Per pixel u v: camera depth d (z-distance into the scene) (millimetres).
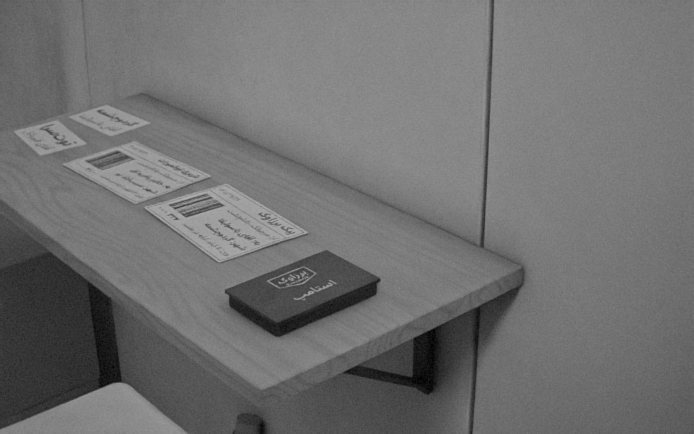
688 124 827
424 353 1137
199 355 889
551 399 1031
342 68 1128
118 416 675
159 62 1405
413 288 971
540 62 926
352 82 1123
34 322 1583
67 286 1606
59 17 1597
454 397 1141
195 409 1608
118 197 1148
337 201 1136
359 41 1096
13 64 1779
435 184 1071
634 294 917
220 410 1548
